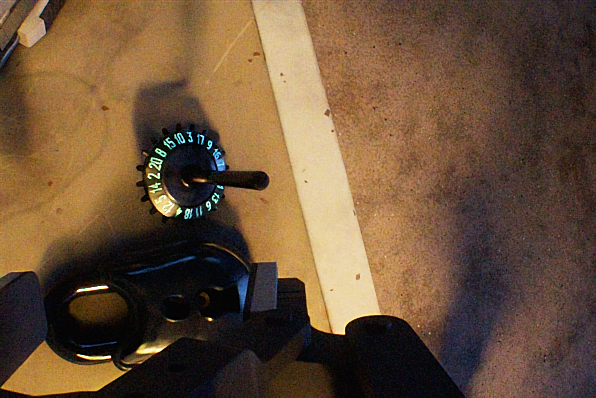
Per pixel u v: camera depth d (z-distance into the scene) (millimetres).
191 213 194
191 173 187
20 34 177
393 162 1294
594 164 1601
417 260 1280
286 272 214
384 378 75
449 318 1292
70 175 187
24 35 176
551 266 1456
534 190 1470
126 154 196
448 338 1283
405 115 1330
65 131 188
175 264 178
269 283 122
